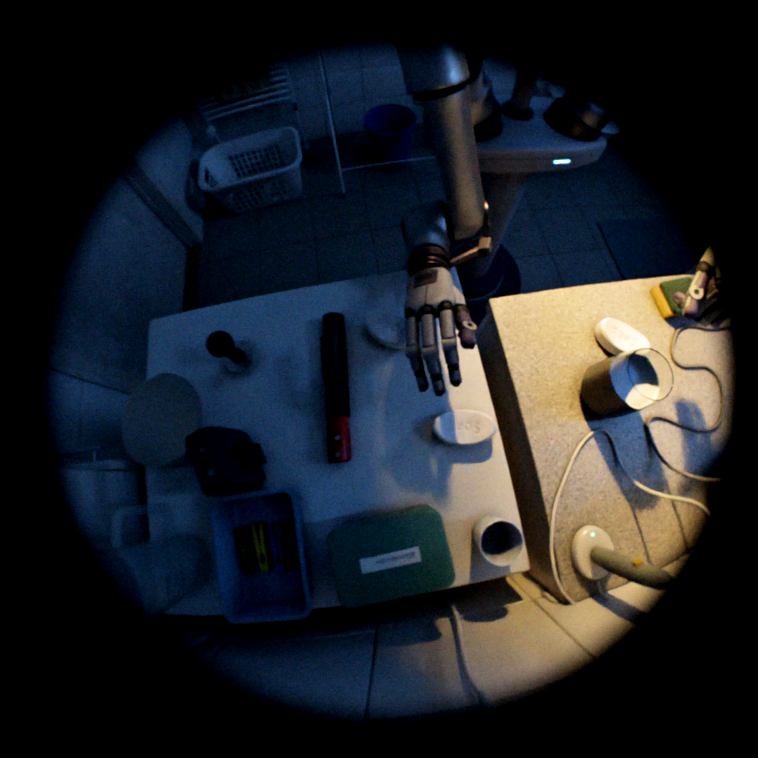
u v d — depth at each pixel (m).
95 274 0.939
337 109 1.624
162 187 1.247
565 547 0.418
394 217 1.601
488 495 0.450
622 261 1.497
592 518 0.426
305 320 0.530
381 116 1.545
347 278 1.514
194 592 0.423
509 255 1.470
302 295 0.543
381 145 1.510
